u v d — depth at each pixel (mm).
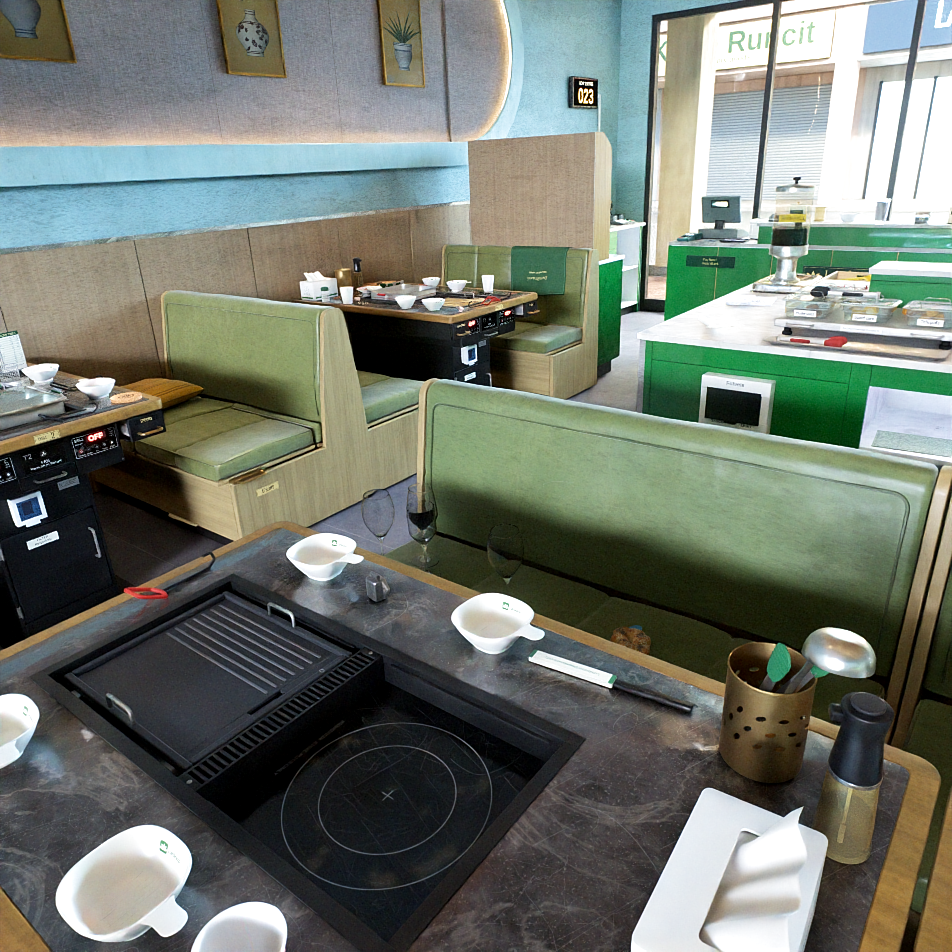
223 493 2947
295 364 3228
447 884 777
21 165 3131
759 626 1672
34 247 3279
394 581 1356
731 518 1640
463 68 5201
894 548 1448
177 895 745
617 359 5755
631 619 1763
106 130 3433
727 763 912
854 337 2642
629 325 6898
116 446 2522
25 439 2225
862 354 2421
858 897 746
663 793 879
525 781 969
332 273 4649
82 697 1126
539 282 4957
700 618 1852
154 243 3706
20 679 1134
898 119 5725
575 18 6160
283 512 3116
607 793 882
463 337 3906
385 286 4695
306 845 892
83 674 1163
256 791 973
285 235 4313
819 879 676
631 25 6677
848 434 2522
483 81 5394
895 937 707
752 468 1590
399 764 1006
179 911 709
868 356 2395
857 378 2446
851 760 742
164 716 1064
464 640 1178
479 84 5366
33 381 2849
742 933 593
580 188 4727
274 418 3351
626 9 6658
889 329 2491
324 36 4262
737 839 714
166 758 985
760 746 935
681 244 5418
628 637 1648
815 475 1510
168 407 3499
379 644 1174
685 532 1712
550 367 4611
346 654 1167
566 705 1028
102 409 2459
